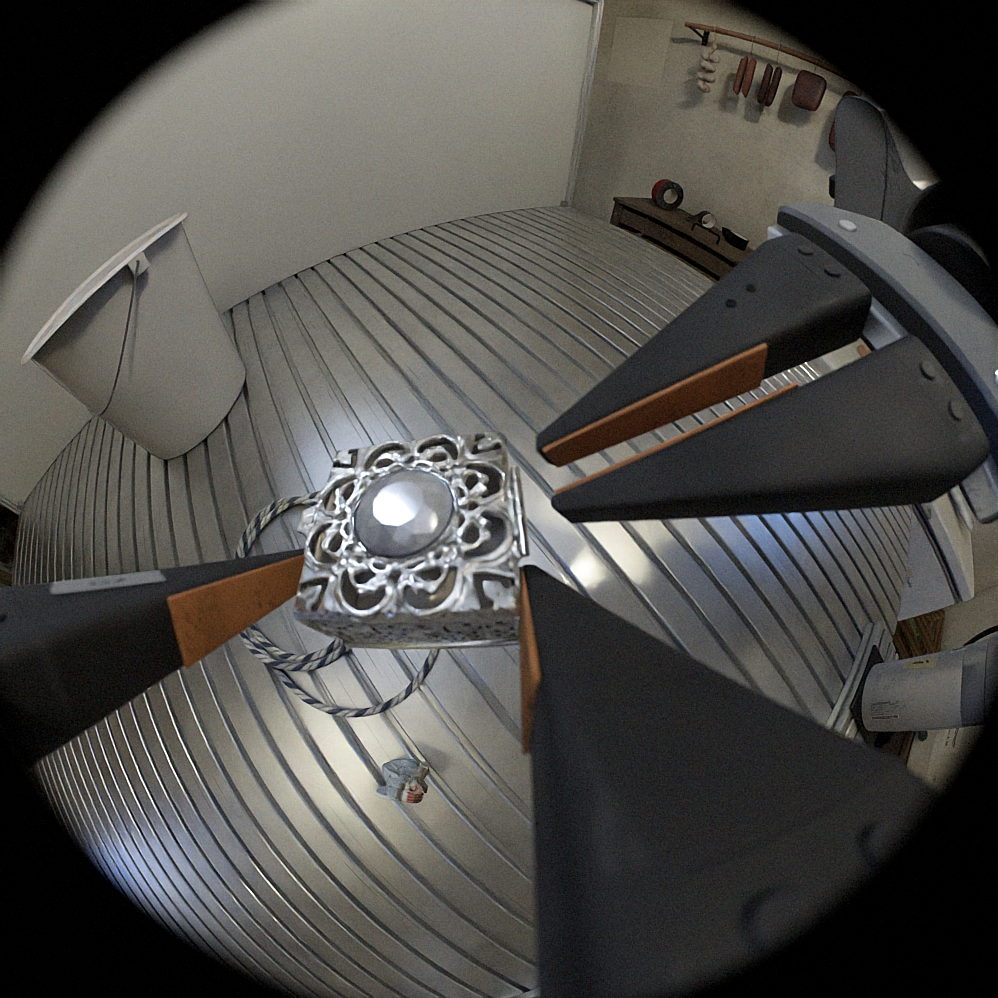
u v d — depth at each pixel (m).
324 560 0.086
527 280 0.521
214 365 0.315
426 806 0.193
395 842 0.173
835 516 0.328
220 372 0.331
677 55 0.397
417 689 0.243
